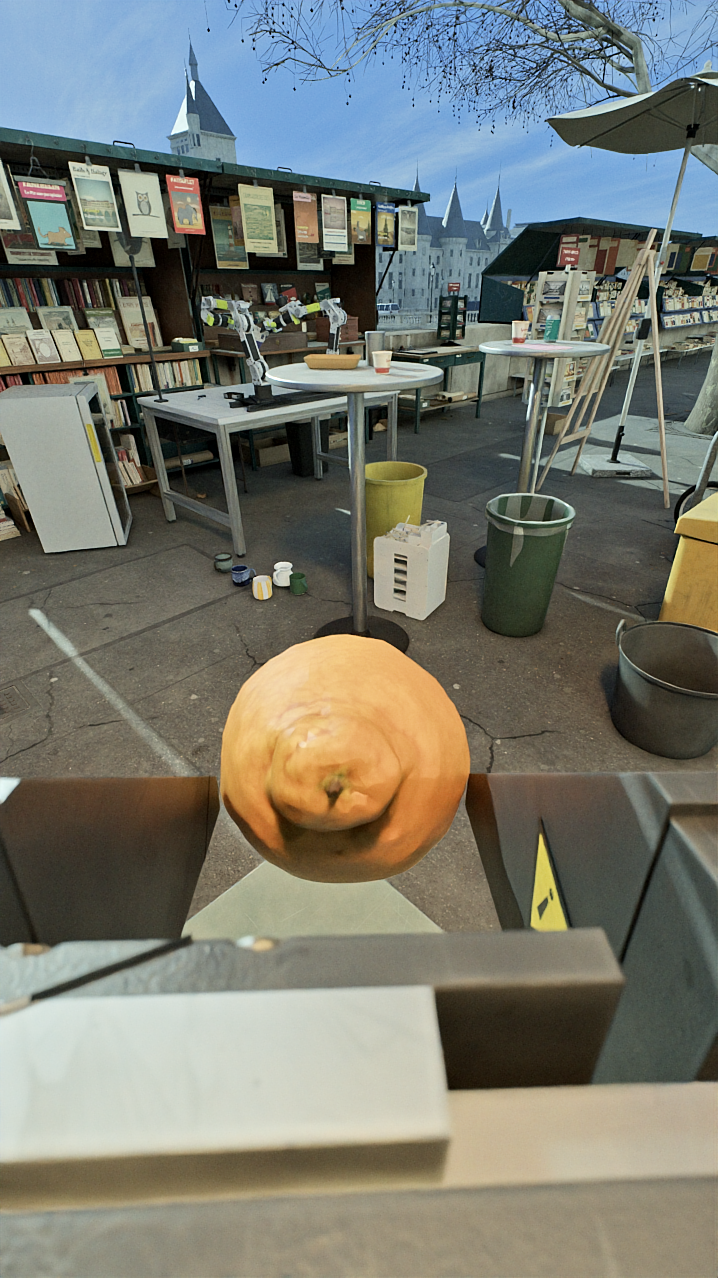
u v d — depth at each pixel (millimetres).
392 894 441
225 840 1583
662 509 3888
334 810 112
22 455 2953
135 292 4326
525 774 101
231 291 5020
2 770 1816
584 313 3255
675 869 56
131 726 1993
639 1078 63
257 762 126
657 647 2024
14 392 2965
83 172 2953
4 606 2740
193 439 3765
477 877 1482
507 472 4667
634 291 3577
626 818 65
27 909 58
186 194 3336
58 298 3996
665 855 58
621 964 67
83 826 70
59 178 3192
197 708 2077
